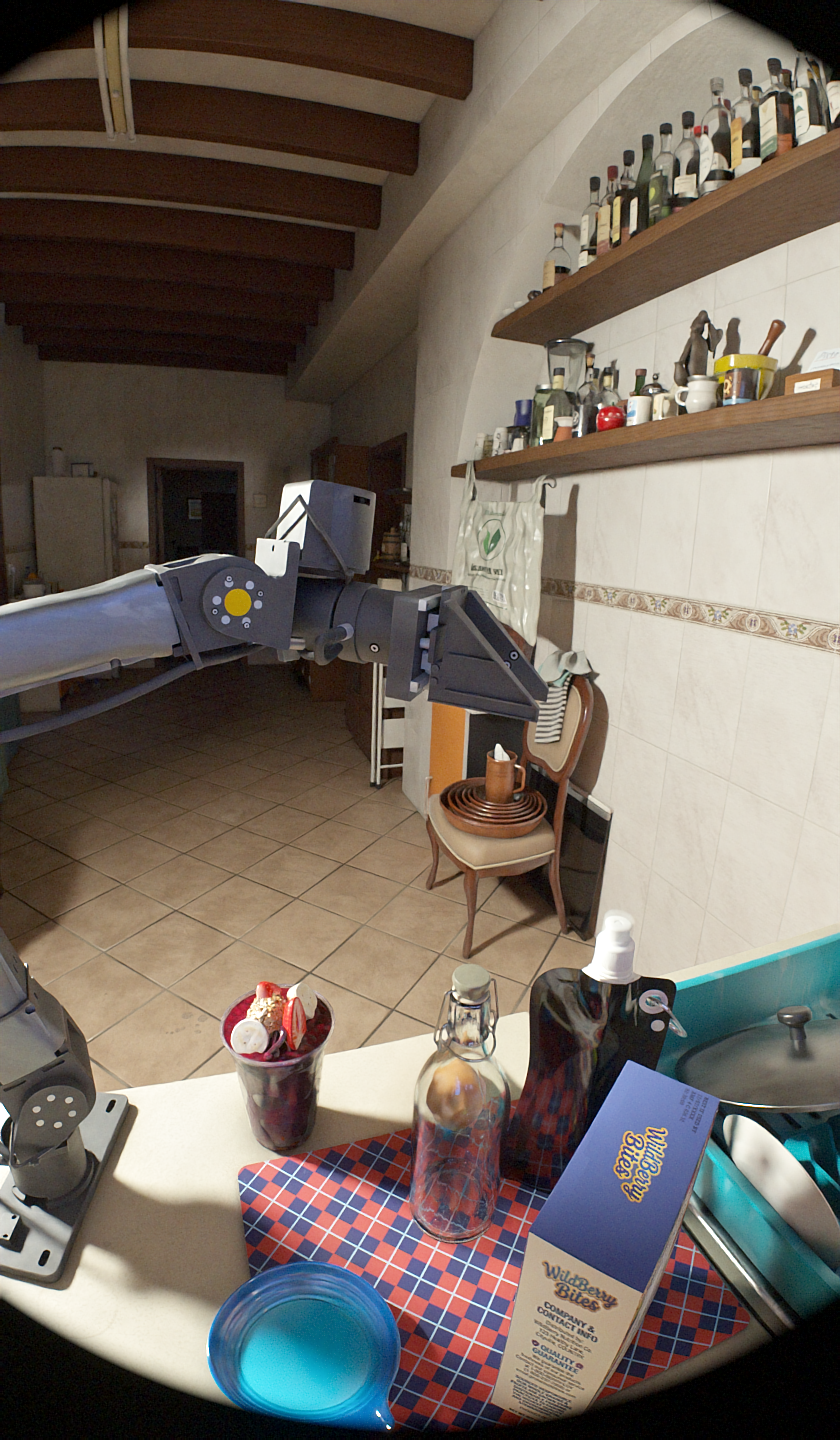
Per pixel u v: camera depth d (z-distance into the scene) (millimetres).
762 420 1217
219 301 4333
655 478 1956
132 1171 490
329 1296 395
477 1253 438
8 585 4659
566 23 1378
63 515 5453
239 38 1665
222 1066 1690
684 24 1237
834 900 1405
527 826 2177
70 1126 429
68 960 2069
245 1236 441
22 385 4953
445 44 1859
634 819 2124
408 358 4160
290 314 4509
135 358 5702
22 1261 383
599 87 1592
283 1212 464
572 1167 315
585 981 444
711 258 1563
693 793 1856
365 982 2074
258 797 3498
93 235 3054
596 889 2348
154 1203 464
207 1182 489
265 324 4982
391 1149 529
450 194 2307
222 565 420
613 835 2239
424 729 3255
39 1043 414
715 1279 407
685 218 1389
